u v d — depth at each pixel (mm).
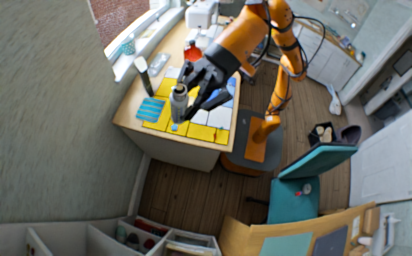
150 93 685
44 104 224
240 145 1072
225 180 1236
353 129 1213
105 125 620
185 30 1024
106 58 504
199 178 1239
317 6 1092
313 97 1741
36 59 149
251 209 1107
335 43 1112
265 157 1032
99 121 566
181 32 1007
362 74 1112
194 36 843
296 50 333
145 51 835
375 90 1374
